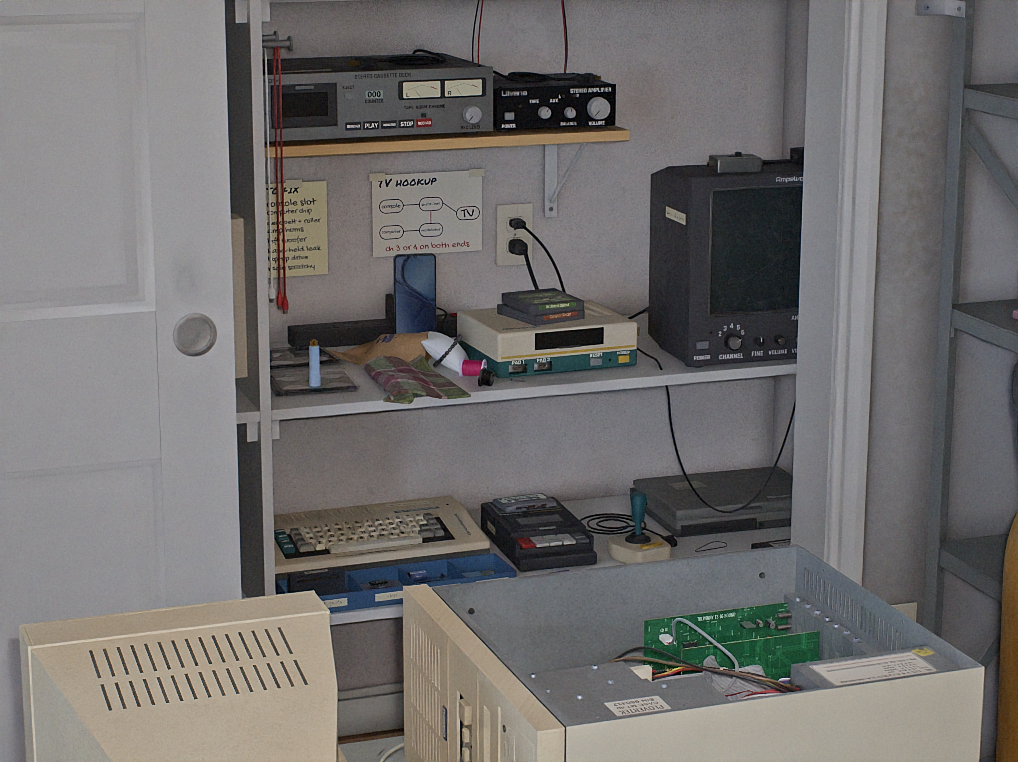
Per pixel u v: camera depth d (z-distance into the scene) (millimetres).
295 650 1791
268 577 3600
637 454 4304
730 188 3736
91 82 3039
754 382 4357
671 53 4133
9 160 3025
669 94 4151
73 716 1696
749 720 1870
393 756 2185
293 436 4049
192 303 3158
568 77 3917
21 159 3030
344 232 3993
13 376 3093
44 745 1767
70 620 1824
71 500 3166
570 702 1894
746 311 3804
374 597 3683
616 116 4124
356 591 3671
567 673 1987
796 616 2250
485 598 2159
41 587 3180
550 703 1858
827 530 3584
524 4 4011
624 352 3797
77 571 3193
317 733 1697
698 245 3744
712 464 4366
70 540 3179
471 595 2153
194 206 3126
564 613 2193
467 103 3713
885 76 3430
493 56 4014
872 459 3583
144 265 3129
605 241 4175
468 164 4045
